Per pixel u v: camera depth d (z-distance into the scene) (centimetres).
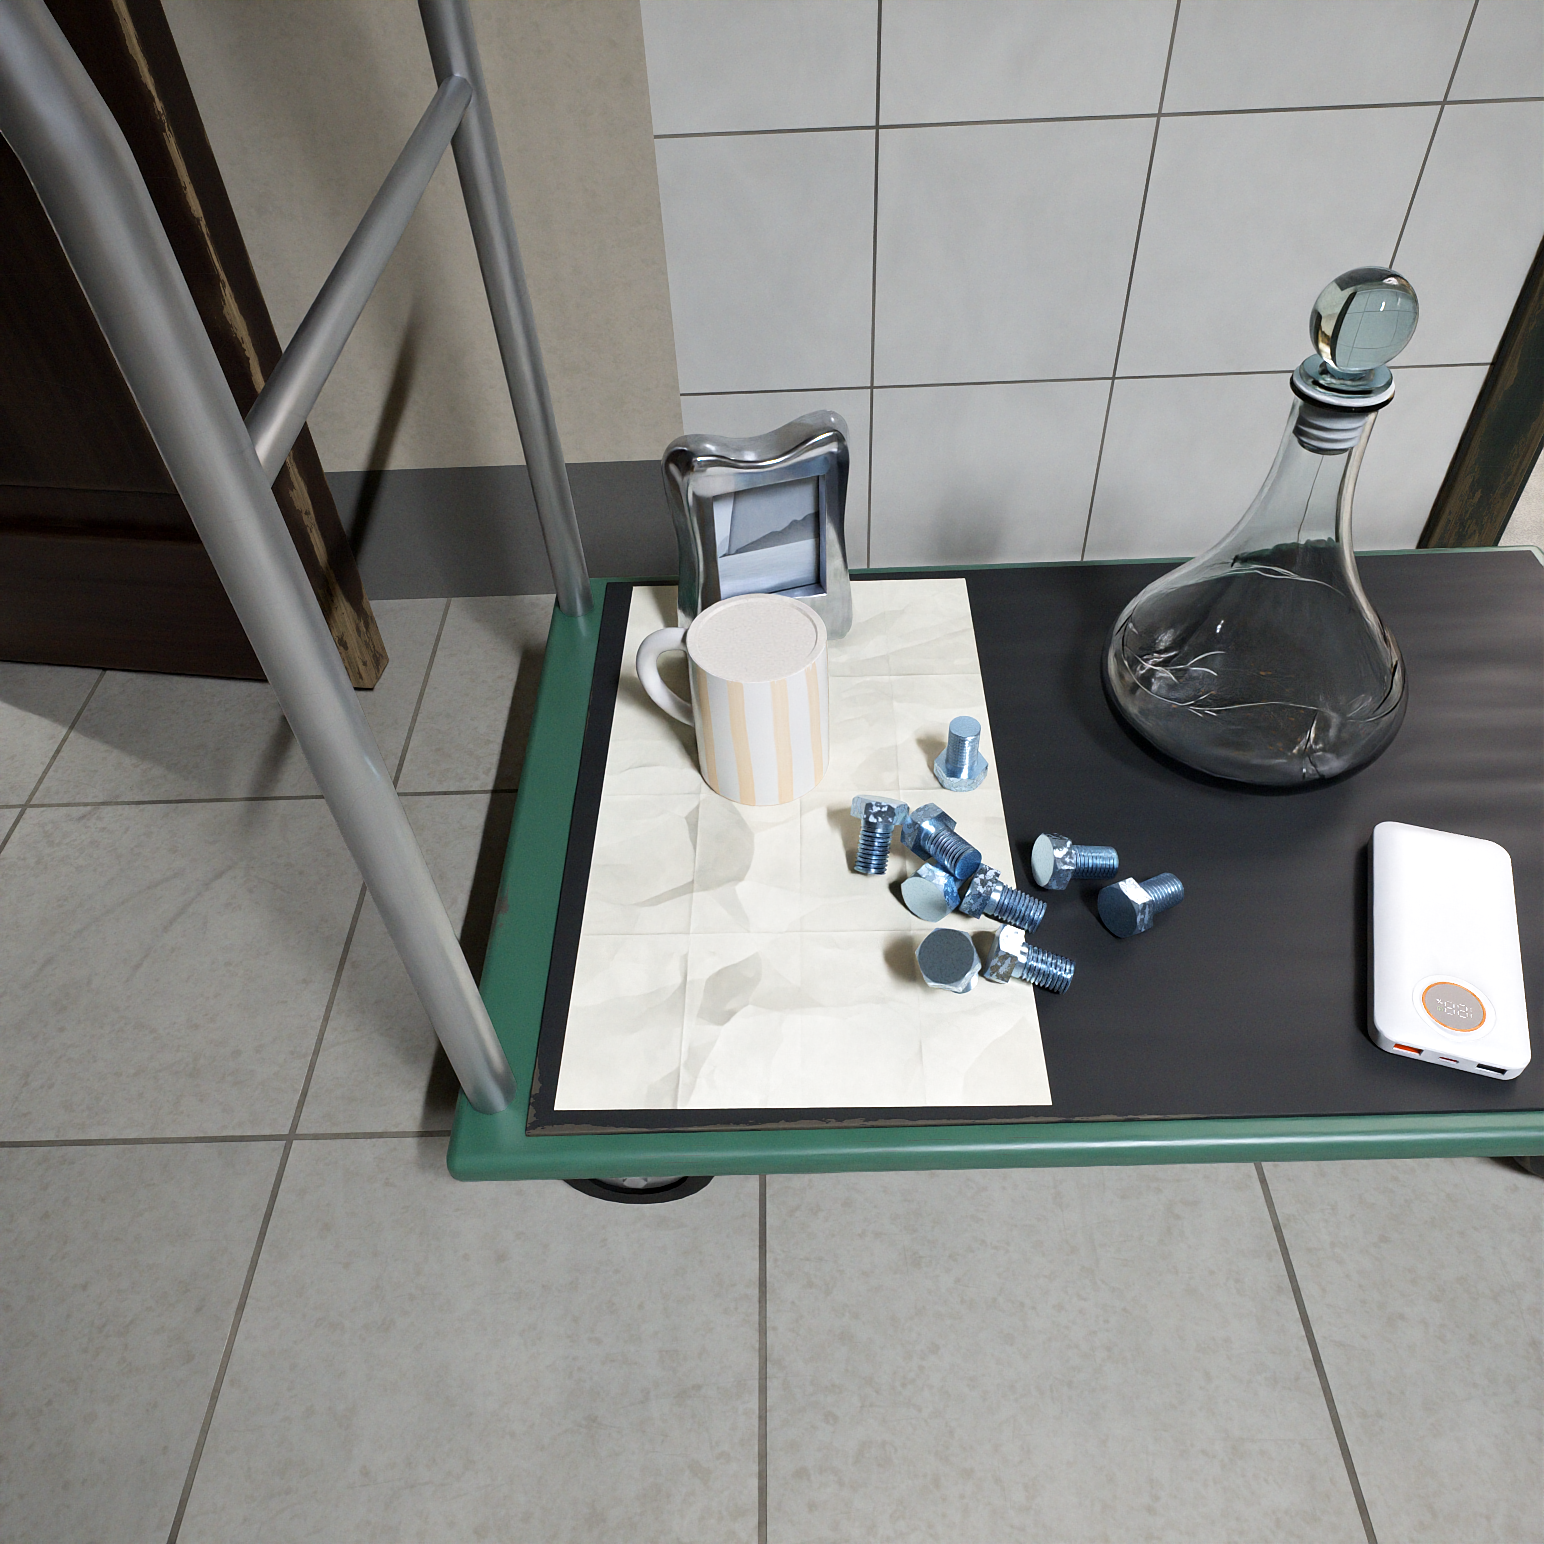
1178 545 112.3
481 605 114.9
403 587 115.0
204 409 33.4
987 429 103.6
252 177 88.5
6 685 109.3
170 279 31.3
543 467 79.6
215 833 95.6
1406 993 61.1
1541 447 105.0
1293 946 65.5
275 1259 71.4
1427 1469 61.6
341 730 42.1
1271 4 81.2
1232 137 87.1
